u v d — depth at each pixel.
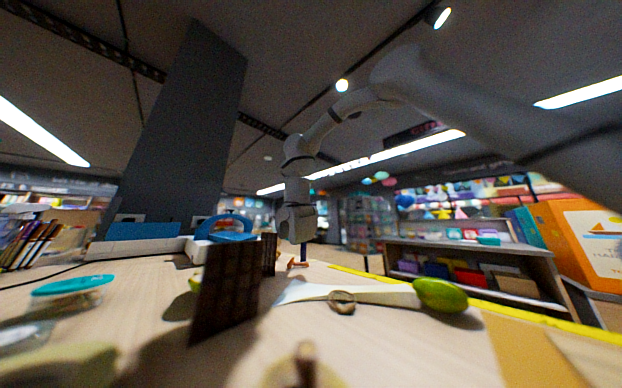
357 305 0.203
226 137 1.019
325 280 0.292
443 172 3.562
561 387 0.102
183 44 0.954
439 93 0.164
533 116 0.115
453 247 1.076
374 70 0.216
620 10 1.002
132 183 0.667
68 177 4.178
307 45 1.206
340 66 1.366
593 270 0.725
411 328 0.159
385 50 1.239
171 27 1.098
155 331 0.153
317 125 0.311
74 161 3.492
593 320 0.722
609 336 0.148
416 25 1.082
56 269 0.354
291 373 0.100
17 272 0.332
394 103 0.238
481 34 1.132
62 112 1.949
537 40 1.167
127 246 0.467
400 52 0.191
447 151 2.960
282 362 0.109
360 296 0.214
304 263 0.377
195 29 1.032
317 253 3.863
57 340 0.141
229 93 1.109
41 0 0.967
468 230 1.374
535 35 1.137
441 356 0.125
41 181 3.886
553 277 0.811
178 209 0.759
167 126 0.802
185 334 0.149
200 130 0.913
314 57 1.293
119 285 0.265
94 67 1.383
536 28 1.096
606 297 0.685
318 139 0.333
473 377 0.108
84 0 0.966
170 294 0.232
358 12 1.016
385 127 2.229
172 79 0.867
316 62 1.333
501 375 0.110
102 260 0.440
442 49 1.230
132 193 0.660
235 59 1.216
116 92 1.647
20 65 1.368
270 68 1.386
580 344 0.125
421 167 3.804
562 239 0.823
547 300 0.861
